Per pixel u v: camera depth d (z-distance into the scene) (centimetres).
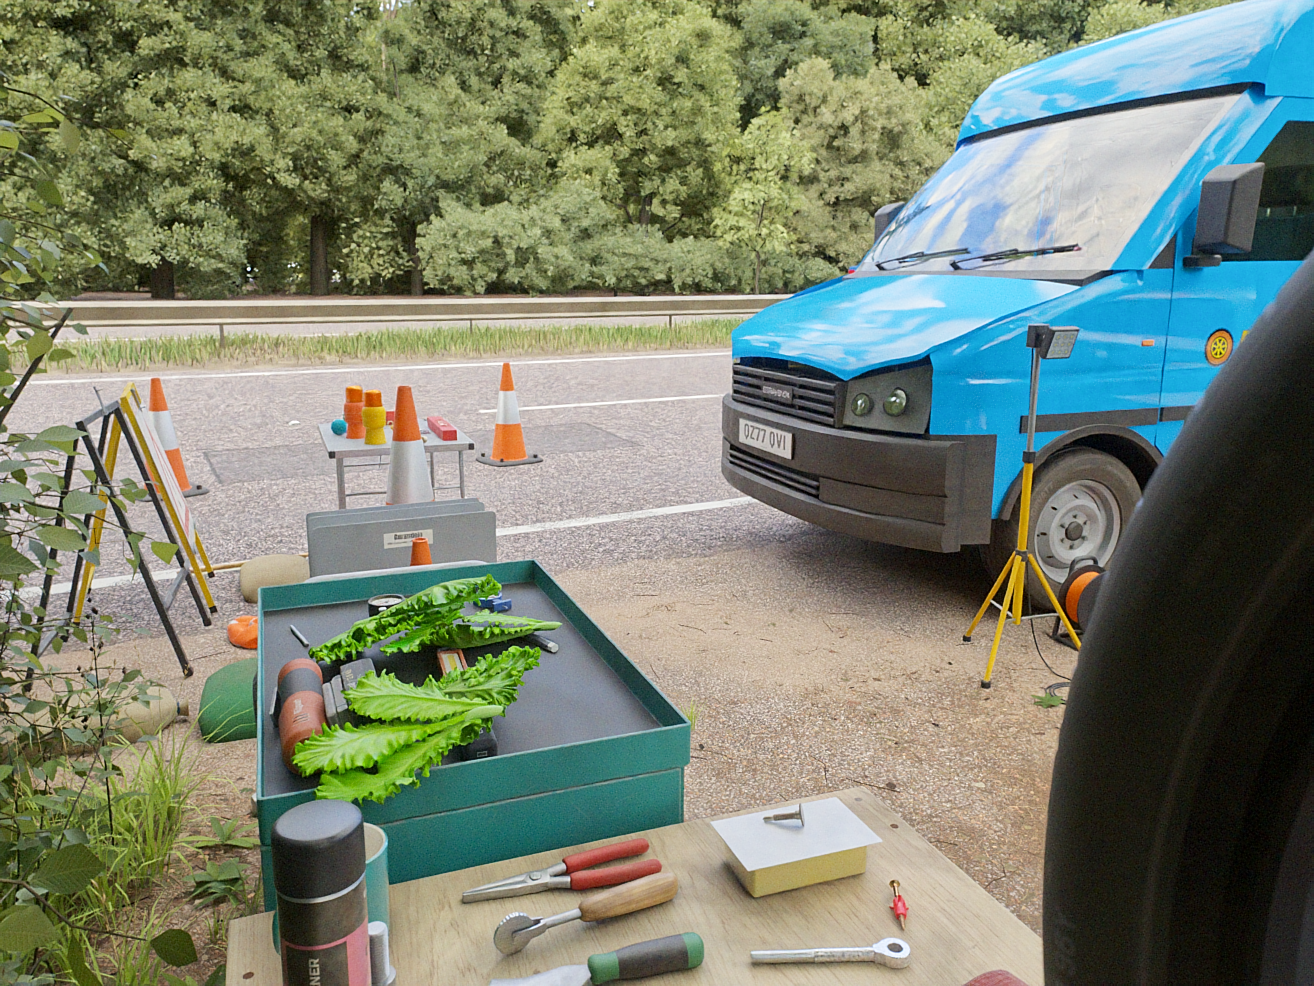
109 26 2489.2
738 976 88.6
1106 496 423.9
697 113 3183.9
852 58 3699.6
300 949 74.9
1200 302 412.5
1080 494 422.9
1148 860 30.1
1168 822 29.6
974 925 95.7
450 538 343.0
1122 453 438.5
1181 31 452.9
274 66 2846.0
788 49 3466.2
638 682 130.2
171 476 450.9
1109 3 4477.2
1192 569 27.2
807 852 100.1
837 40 3689.5
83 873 144.2
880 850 107.6
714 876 102.9
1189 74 435.2
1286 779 27.6
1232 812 29.1
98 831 237.3
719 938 93.6
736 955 91.3
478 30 3262.4
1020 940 93.7
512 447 758.4
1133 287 399.2
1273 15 414.7
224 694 321.2
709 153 3169.2
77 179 2481.5
